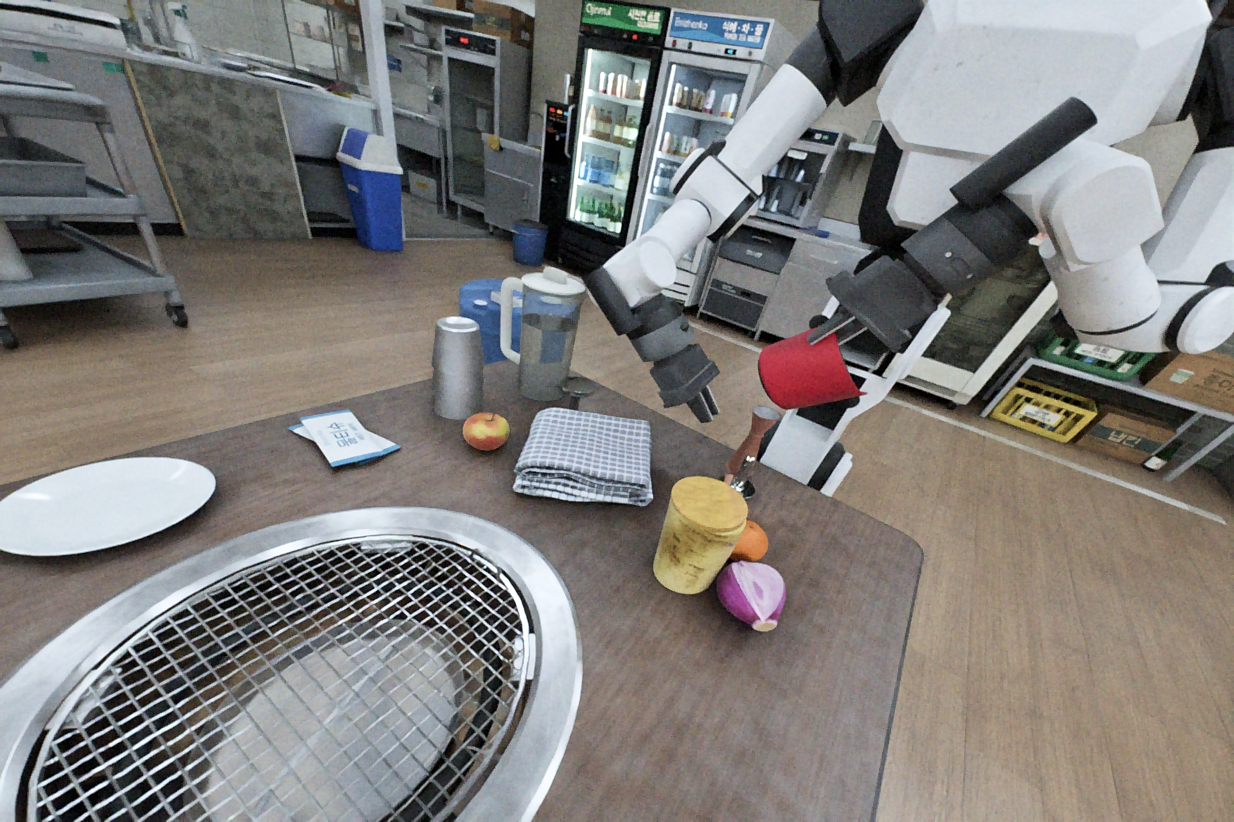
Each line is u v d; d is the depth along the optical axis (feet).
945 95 1.884
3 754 1.041
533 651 1.442
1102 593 5.815
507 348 2.731
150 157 8.830
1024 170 1.442
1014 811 3.515
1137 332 1.798
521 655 1.426
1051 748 3.986
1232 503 8.723
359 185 10.622
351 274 9.863
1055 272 1.691
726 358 10.213
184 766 1.362
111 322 6.560
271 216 10.474
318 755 1.427
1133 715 4.431
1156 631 5.446
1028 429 9.827
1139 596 5.915
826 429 3.044
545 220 13.753
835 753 1.368
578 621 1.533
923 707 4.030
